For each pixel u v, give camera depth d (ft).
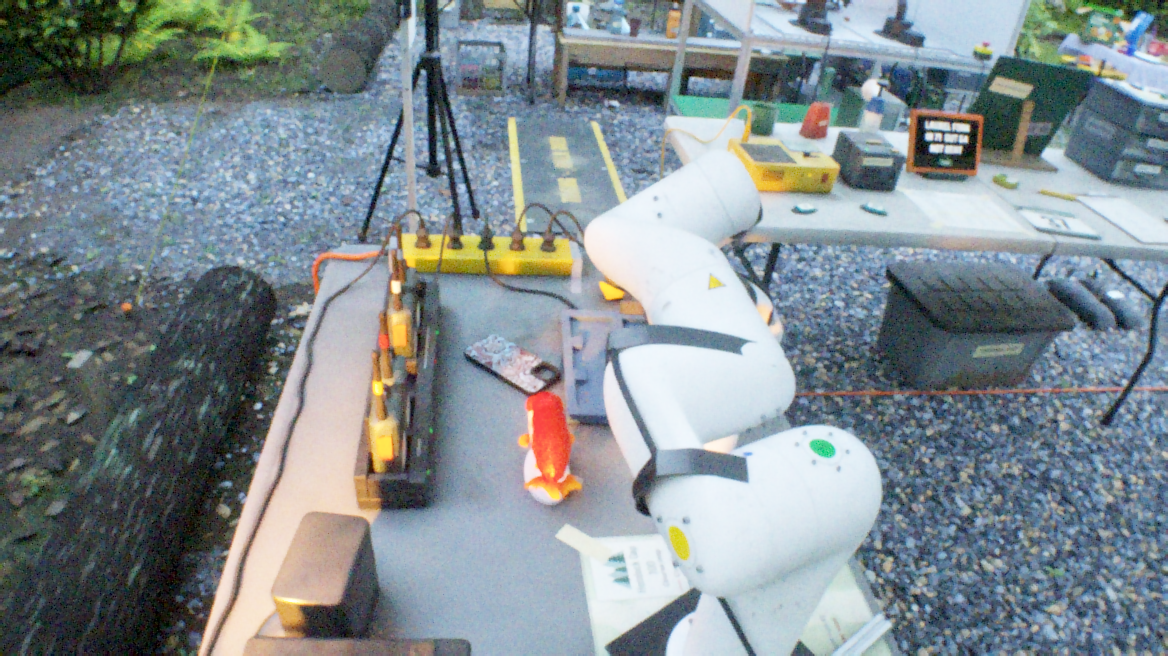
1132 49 15.476
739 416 1.727
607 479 3.006
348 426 3.125
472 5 20.855
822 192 5.861
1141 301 10.155
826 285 9.491
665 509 1.602
